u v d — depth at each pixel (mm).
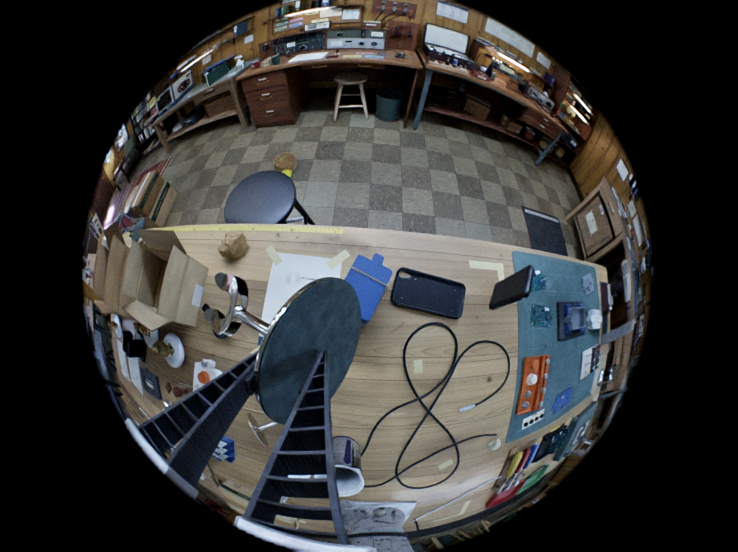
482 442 385
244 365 83
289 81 1363
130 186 1659
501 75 1357
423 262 507
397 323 466
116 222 272
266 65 1127
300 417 61
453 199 1645
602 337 453
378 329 460
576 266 536
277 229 513
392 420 405
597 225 1208
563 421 379
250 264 485
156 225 1360
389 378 432
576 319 469
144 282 385
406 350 450
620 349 633
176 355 385
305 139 1768
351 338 135
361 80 1466
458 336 463
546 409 401
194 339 423
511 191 1736
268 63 1110
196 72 992
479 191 1694
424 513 304
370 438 386
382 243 515
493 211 1645
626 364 398
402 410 412
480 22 480
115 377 801
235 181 1612
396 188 1640
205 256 484
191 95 1103
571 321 445
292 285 476
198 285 438
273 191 850
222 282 152
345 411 407
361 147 1755
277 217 812
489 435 386
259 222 805
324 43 1145
